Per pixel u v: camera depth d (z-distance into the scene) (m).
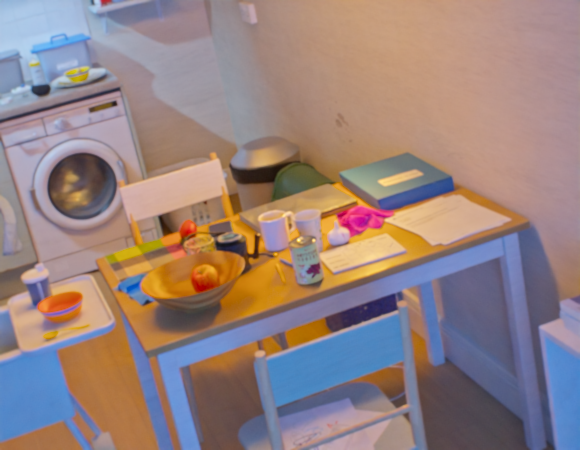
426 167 3.345
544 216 2.848
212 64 5.779
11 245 3.722
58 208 5.101
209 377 4.013
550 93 2.633
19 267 5.184
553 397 2.386
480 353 3.494
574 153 2.611
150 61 5.660
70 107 5.018
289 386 2.331
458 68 3.068
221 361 4.116
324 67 4.162
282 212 3.086
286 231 3.061
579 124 2.551
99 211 5.173
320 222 2.973
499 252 2.952
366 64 3.734
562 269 2.842
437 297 3.757
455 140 3.232
